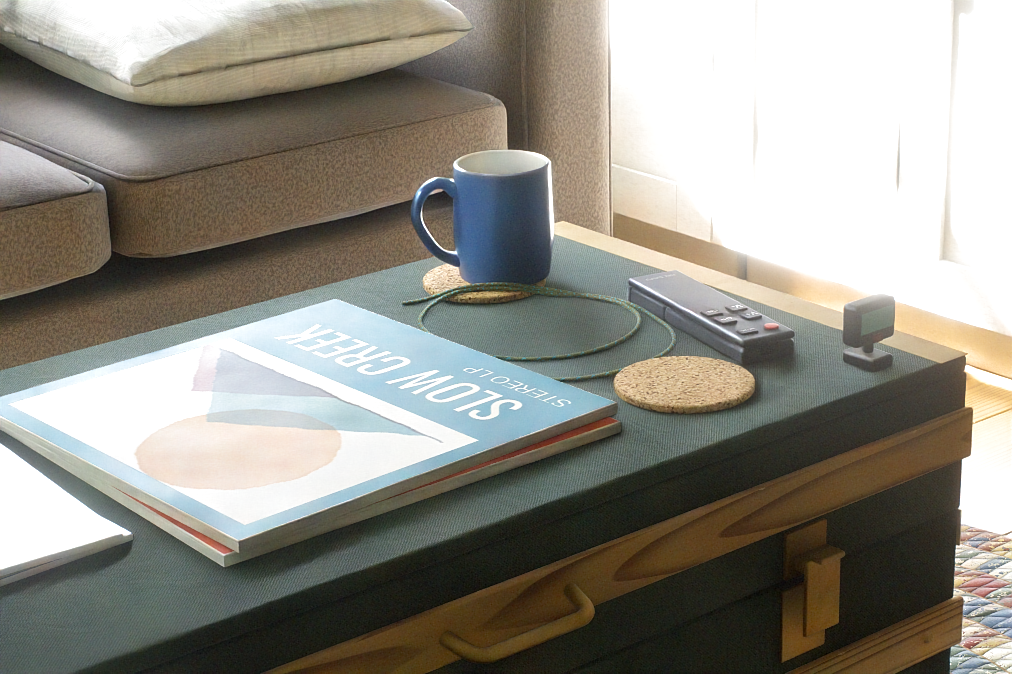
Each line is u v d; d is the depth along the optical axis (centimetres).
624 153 318.4
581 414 147.8
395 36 244.7
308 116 238.2
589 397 150.7
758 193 298.4
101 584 129.0
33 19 247.6
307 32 238.8
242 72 235.1
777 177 294.8
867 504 158.4
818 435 153.0
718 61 297.4
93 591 128.2
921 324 287.6
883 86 275.0
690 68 302.0
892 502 160.1
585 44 254.5
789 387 156.0
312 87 246.2
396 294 177.5
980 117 265.0
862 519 158.4
